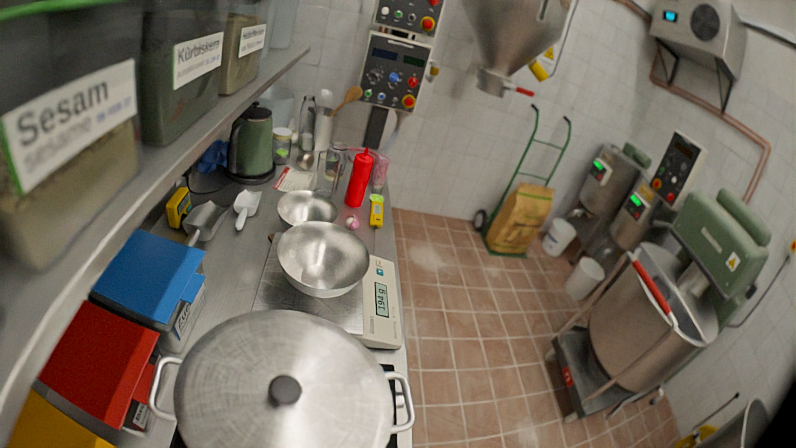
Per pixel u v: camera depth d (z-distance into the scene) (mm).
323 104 2154
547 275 2058
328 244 656
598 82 1905
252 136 886
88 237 183
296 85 2095
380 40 1181
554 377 1237
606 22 1666
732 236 498
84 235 183
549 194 2051
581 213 2153
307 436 202
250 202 868
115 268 403
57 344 247
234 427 194
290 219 829
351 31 1904
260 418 207
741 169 818
